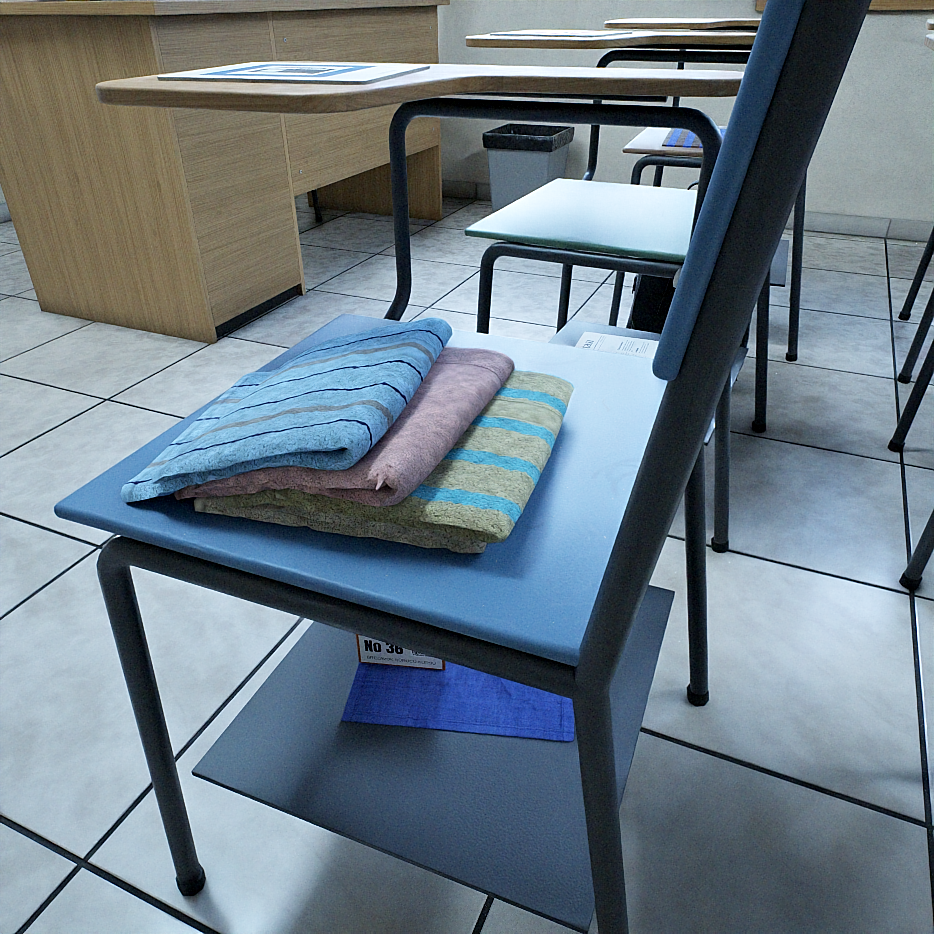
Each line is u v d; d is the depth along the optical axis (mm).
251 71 675
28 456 1469
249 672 995
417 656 754
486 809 633
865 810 820
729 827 805
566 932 716
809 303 2148
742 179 257
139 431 1550
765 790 841
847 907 733
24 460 1456
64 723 927
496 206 2921
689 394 301
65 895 750
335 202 3118
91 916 732
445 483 493
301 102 549
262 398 574
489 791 647
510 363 629
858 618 1070
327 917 730
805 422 1557
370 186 3015
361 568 469
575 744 687
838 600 1102
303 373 600
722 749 887
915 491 1340
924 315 1631
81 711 943
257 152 1930
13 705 952
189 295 1882
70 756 887
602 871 477
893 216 2660
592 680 403
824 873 762
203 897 747
